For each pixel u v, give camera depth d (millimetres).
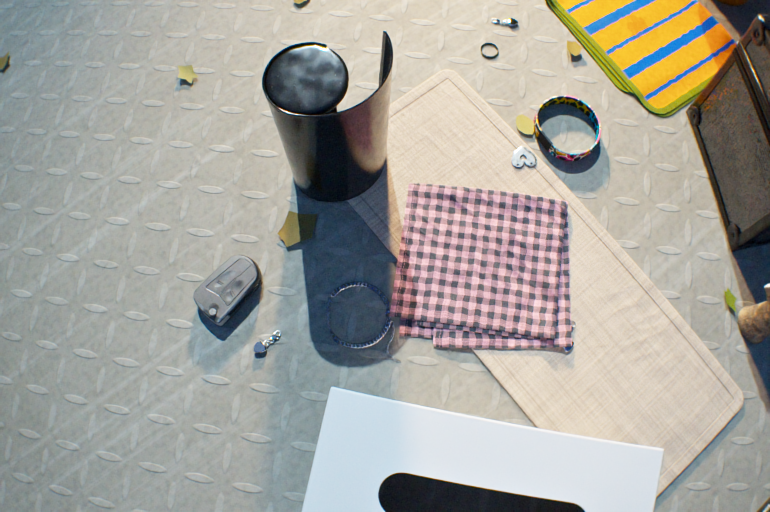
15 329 576
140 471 536
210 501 528
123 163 629
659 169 622
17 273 593
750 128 527
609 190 615
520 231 594
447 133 631
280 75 463
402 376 562
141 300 585
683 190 614
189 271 593
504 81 653
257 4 688
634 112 642
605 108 643
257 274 575
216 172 624
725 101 561
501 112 641
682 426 540
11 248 602
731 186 578
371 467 450
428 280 581
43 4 702
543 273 580
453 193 603
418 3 685
